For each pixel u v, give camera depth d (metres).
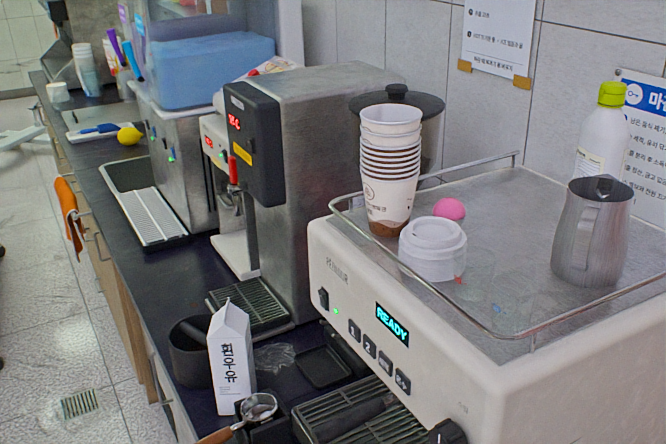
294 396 1.264
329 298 0.928
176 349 1.241
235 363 1.160
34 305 3.141
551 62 1.094
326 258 0.901
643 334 0.710
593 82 1.027
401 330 0.751
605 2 0.971
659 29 0.904
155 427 2.393
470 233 0.882
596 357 0.678
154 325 1.487
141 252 1.798
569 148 1.106
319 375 1.313
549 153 1.151
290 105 1.204
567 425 0.709
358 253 0.846
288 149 1.242
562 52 1.068
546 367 0.643
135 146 2.579
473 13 1.231
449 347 0.674
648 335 0.717
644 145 0.967
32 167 4.791
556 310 0.715
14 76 6.420
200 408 1.240
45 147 5.179
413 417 1.090
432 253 0.758
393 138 0.794
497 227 0.896
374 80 1.295
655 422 0.828
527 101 1.168
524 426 0.662
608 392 0.726
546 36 1.090
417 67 1.446
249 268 1.622
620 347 0.696
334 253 0.874
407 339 0.743
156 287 1.633
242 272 1.614
